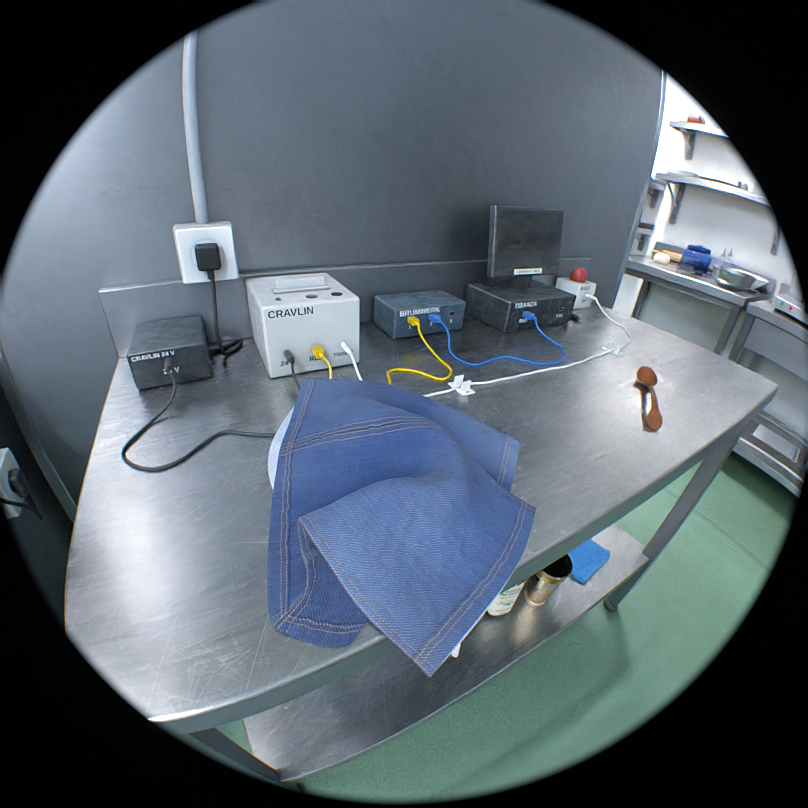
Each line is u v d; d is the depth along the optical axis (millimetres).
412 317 690
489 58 633
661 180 2225
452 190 746
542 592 805
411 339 714
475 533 316
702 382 637
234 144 529
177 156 499
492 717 853
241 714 212
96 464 365
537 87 709
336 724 615
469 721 845
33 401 550
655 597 1155
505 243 756
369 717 631
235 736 762
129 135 451
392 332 702
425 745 792
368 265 722
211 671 214
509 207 732
